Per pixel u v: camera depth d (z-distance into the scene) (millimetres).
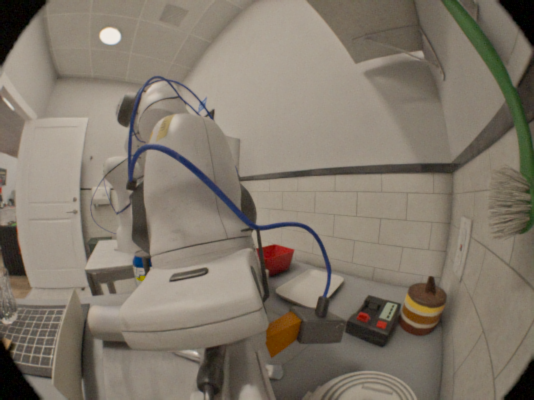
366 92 435
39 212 767
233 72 981
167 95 255
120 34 778
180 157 87
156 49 1259
